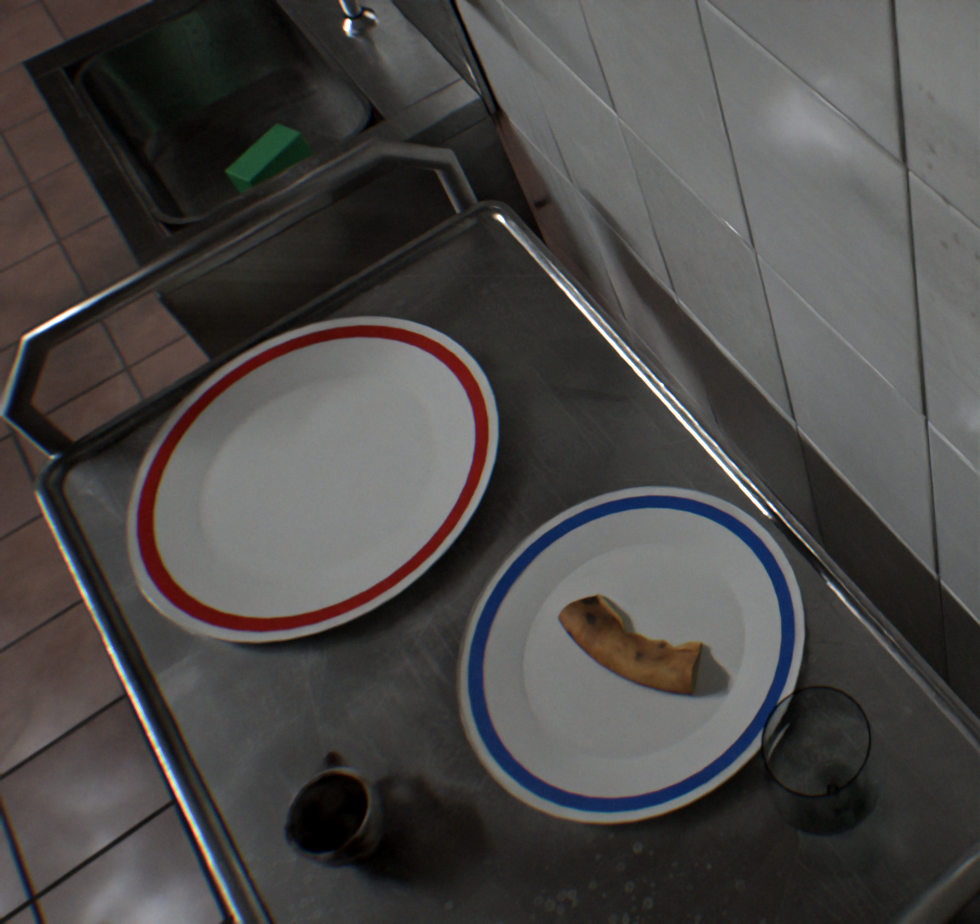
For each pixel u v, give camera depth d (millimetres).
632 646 972
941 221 665
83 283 2456
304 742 966
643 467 1093
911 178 665
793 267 907
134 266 2472
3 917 1748
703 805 917
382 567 1039
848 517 1197
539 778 923
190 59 1595
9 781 1864
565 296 1215
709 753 927
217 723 980
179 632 1029
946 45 558
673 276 1224
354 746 961
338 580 1037
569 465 1099
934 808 904
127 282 1090
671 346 1421
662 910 876
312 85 1648
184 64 1594
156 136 1609
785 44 699
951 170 622
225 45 1614
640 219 1202
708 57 811
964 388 771
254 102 1645
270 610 1022
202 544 1069
